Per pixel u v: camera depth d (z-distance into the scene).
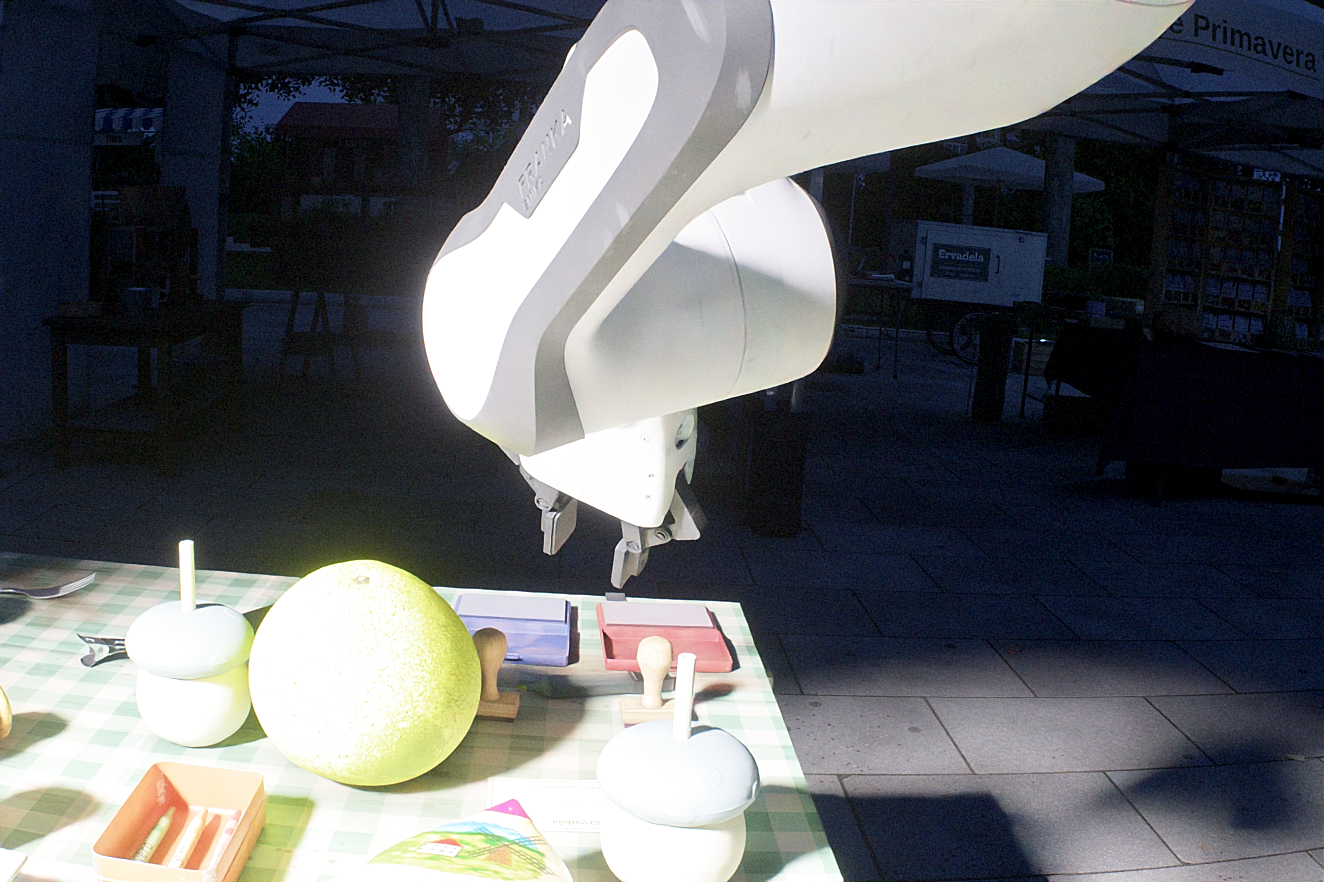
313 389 6.237
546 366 0.401
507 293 0.390
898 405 7.166
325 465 4.504
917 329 11.663
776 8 0.271
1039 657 2.937
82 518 3.498
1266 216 5.027
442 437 5.218
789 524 3.928
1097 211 36.556
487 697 0.794
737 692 0.880
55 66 4.160
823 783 2.194
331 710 0.629
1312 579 3.779
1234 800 2.133
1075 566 3.821
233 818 0.607
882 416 6.690
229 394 4.964
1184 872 1.862
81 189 4.607
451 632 0.684
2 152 3.795
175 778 0.623
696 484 4.654
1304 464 4.704
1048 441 6.263
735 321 0.441
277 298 10.968
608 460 0.639
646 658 0.792
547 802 0.688
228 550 3.334
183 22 5.491
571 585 3.292
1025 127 6.830
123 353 7.126
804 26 0.269
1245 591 3.608
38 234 4.223
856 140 0.296
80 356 4.770
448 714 0.663
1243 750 2.372
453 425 5.506
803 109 0.283
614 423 0.452
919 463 5.393
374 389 6.374
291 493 4.042
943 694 2.667
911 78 0.271
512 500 4.191
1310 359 4.643
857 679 2.736
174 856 0.559
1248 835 1.984
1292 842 1.944
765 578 3.487
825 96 0.279
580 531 3.855
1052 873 1.874
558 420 0.426
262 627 0.672
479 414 0.430
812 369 0.486
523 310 0.384
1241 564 3.943
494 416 0.426
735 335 0.444
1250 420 4.634
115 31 4.711
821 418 6.464
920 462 5.418
